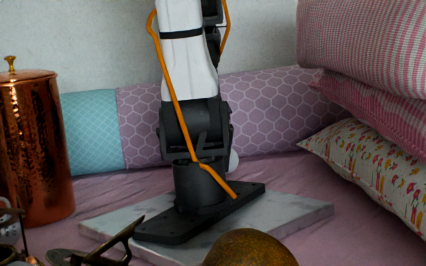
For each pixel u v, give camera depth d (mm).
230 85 1085
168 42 739
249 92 1073
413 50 521
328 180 939
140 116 1060
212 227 753
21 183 857
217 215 768
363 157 757
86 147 1058
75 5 1195
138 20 1212
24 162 852
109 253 757
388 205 689
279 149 1098
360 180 756
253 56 1247
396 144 664
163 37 736
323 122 1071
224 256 540
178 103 753
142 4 1207
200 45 741
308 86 1074
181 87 758
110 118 1061
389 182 679
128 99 1078
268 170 1024
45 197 871
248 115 1062
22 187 858
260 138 1074
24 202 862
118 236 535
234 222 762
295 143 1090
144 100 1073
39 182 864
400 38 541
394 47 547
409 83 522
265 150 1096
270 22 1238
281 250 553
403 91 534
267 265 536
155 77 1236
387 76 555
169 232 723
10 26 1190
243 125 1063
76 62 1215
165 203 861
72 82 1221
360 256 669
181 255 682
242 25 1234
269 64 1254
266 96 1068
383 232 725
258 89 1074
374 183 716
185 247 702
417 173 640
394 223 748
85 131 1055
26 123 844
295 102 1065
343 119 973
